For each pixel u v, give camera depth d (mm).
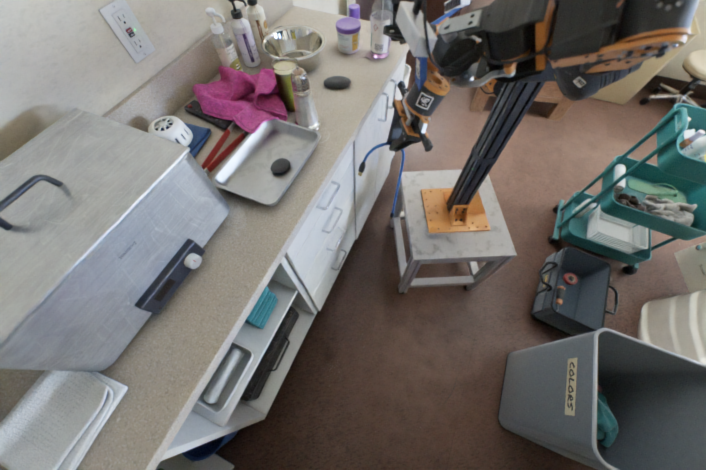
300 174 708
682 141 1076
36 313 356
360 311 1432
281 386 1271
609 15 296
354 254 1586
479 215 1138
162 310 545
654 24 275
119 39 648
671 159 990
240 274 580
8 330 339
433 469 1127
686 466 776
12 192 399
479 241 1092
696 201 1263
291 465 1135
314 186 689
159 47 737
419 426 1196
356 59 949
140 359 503
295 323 1291
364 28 1046
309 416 1216
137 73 711
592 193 1782
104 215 418
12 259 384
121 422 457
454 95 2258
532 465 1131
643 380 974
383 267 1547
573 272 1508
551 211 1718
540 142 2001
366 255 1582
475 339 1364
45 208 425
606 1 292
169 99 794
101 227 408
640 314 1417
